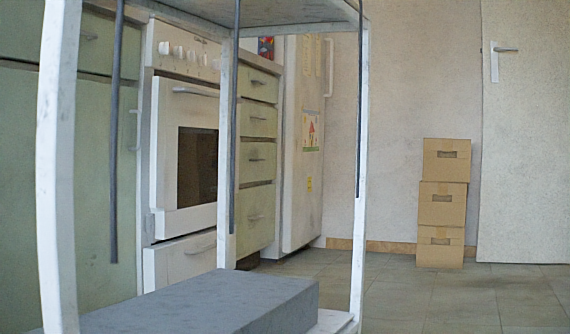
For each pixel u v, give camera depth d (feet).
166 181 4.715
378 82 9.310
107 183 4.188
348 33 9.452
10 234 3.158
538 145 8.018
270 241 7.857
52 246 1.362
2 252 3.080
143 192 4.637
